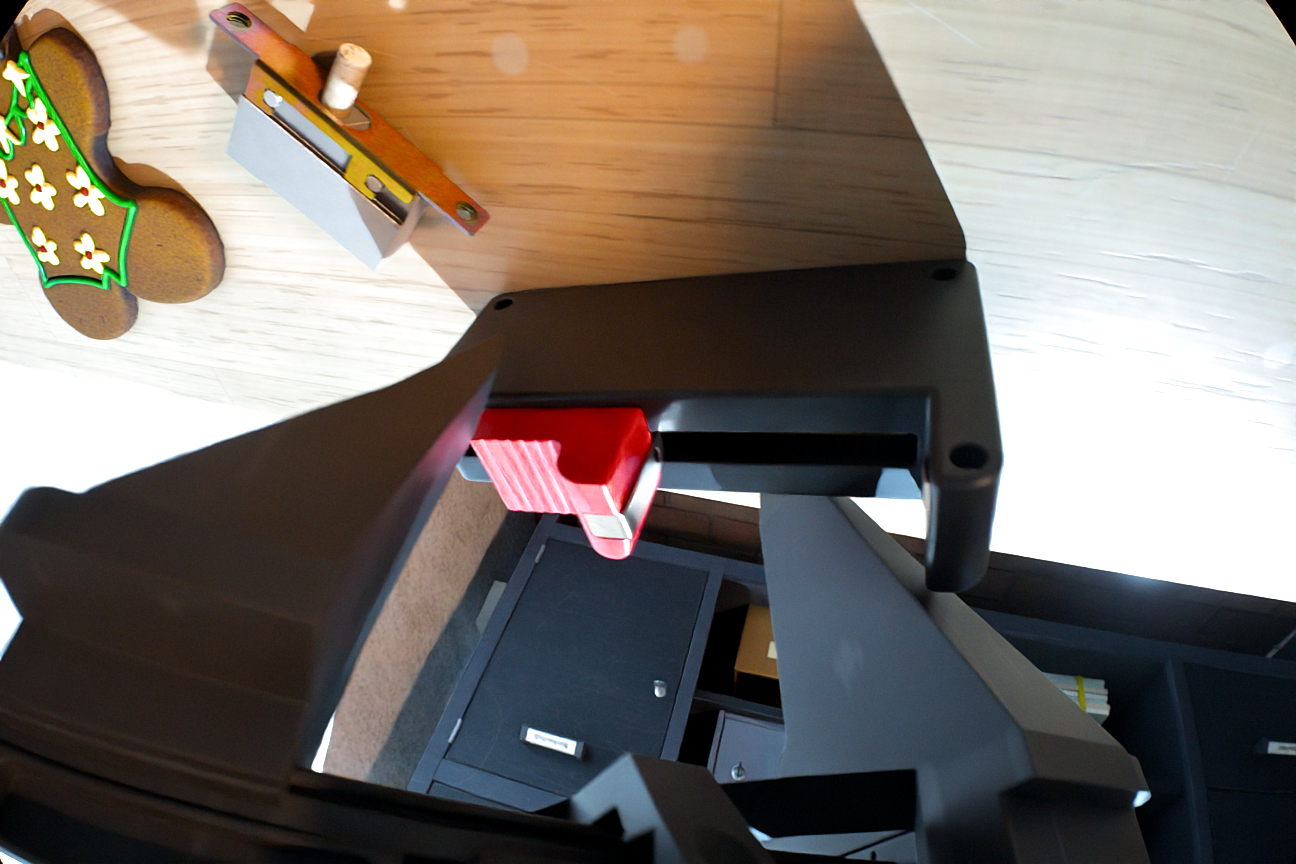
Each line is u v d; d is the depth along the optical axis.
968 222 0.117
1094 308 0.120
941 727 0.086
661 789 0.066
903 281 0.120
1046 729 0.077
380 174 0.131
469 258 0.156
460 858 0.065
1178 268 0.110
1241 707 1.112
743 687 1.650
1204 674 1.170
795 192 0.123
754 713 1.252
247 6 0.124
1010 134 0.104
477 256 0.155
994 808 0.075
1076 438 0.142
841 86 0.108
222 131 0.149
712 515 1.655
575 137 0.127
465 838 0.067
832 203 0.122
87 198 0.165
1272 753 1.012
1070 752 0.076
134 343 0.224
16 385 0.541
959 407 0.093
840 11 0.099
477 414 0.110
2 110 0.151
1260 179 0.094
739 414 0.111
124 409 0.666
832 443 0.127
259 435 0.064
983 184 0.112
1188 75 0.089
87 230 0.177
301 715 0.060
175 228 0.166
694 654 1.288
